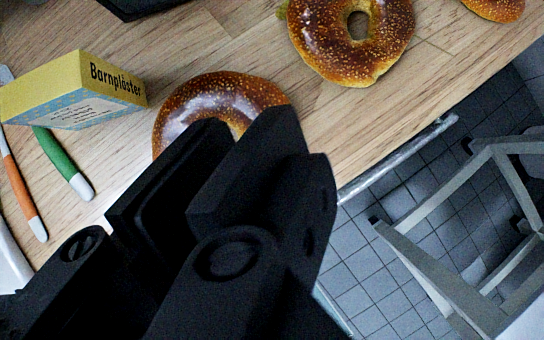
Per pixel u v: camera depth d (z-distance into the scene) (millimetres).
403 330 1138
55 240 292
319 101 267
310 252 65
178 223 70
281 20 264
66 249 62
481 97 1064
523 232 990
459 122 1078
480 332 362
